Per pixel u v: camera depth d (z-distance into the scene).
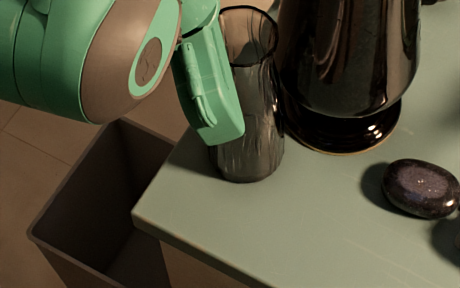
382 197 0.998
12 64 0.601
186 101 0.744
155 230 1.002
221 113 0.751
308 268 0.963
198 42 0.754
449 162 1.015
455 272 0.954
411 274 0.955
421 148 1.024
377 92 0.917
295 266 0.964
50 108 0.617
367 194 1.000
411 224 0.982
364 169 1.015
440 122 1.039
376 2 0.814
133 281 1.923
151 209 1.002
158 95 2.142
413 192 0.968
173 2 0.629
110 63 0.589
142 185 1.863
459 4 1.115
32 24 0.591
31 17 0.592
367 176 1.011
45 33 0.588
